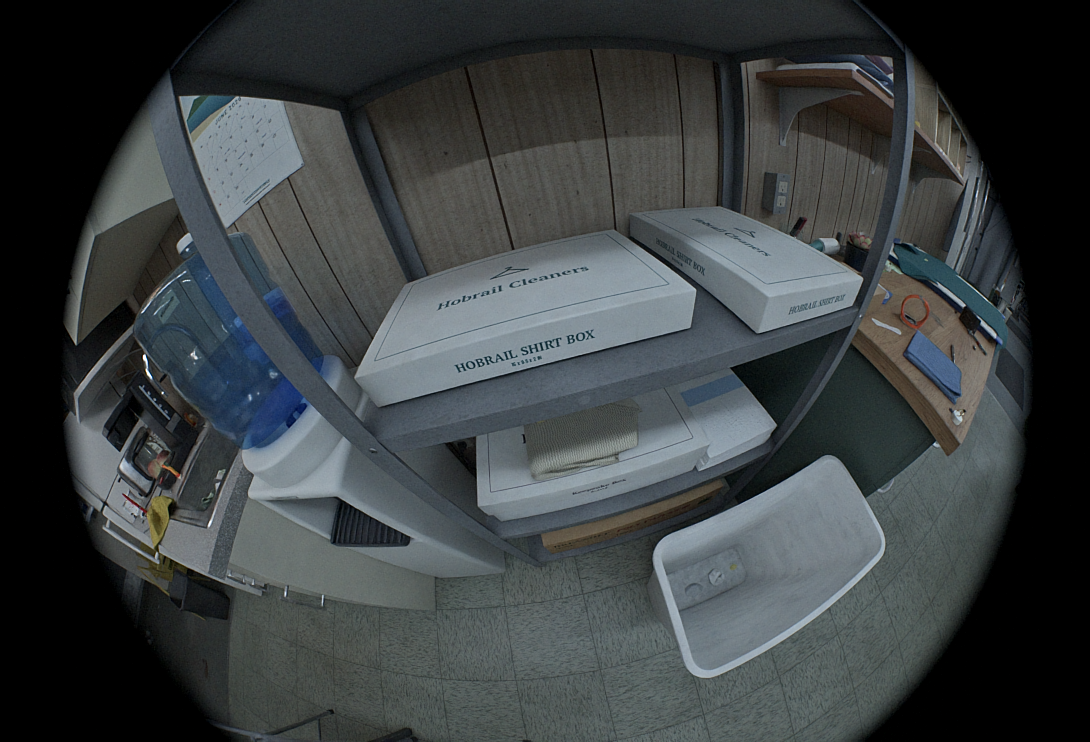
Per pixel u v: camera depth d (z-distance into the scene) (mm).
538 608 809
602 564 896
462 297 334
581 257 356
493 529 571
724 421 575
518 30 215
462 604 843
